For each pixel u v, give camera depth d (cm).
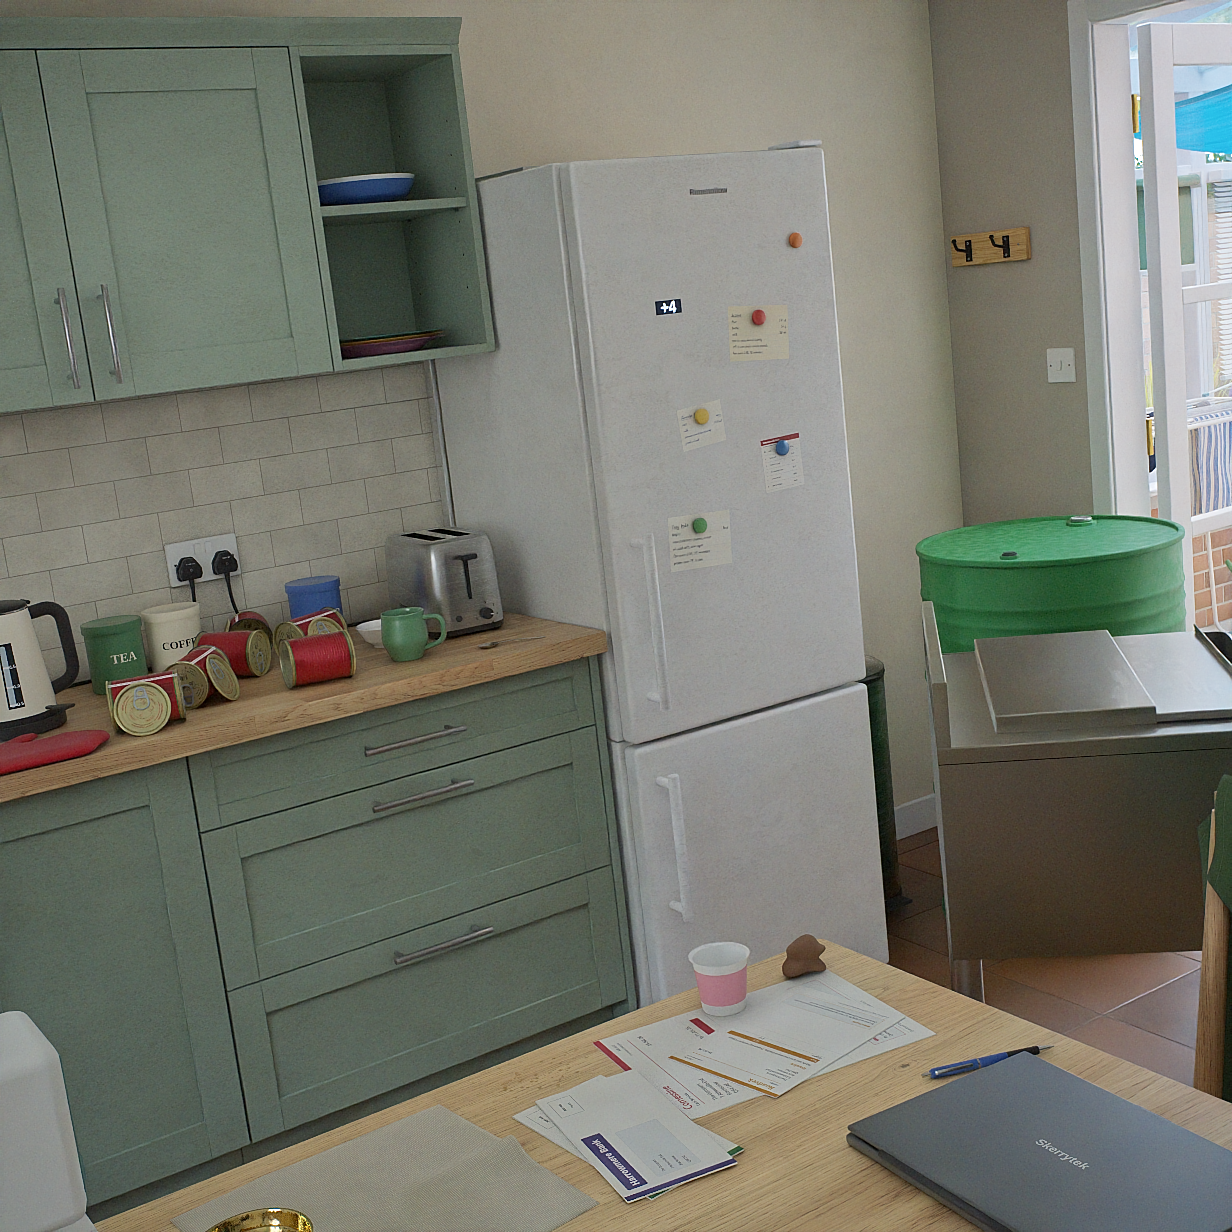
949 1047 164.7
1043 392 413.6
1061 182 395.8
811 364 326.0
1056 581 343.2
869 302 419.4
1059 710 244.4
